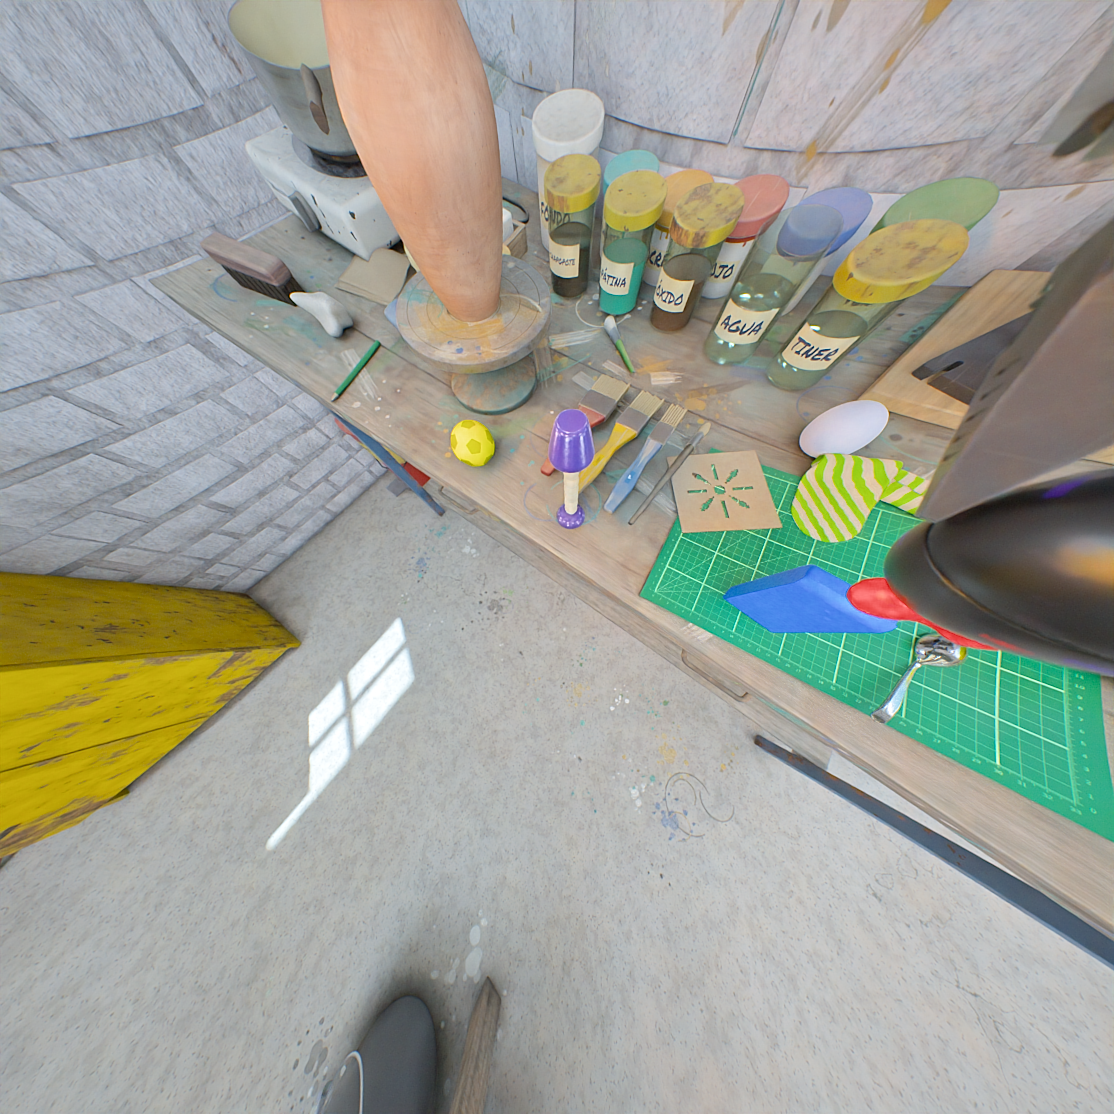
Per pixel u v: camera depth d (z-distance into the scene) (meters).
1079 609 0.081
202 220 0.788
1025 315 0.386
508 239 0.529
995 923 0.866
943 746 0.265
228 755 1.065
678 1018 0.816
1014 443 0.088
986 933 0.860
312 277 0.560
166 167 0.745
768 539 0.335
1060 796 0.256
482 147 0.246
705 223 0.372
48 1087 0.890
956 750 0.264
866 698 0.276
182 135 0.746
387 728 1.054
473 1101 0.707
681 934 0.851
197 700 0.980
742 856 0.892
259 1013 0.875
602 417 0.376
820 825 0.912
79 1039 0.905
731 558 0.329
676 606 0.313
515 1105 0.799
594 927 0.860
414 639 1.161
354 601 1.234
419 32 0.217
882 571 0.316
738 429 0.397
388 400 0.455
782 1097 0.790
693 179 0.455
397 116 0.226
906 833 0.615
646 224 0.398
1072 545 0.081
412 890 0.908
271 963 0.897
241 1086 0.848
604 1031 0.815
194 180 0.768
